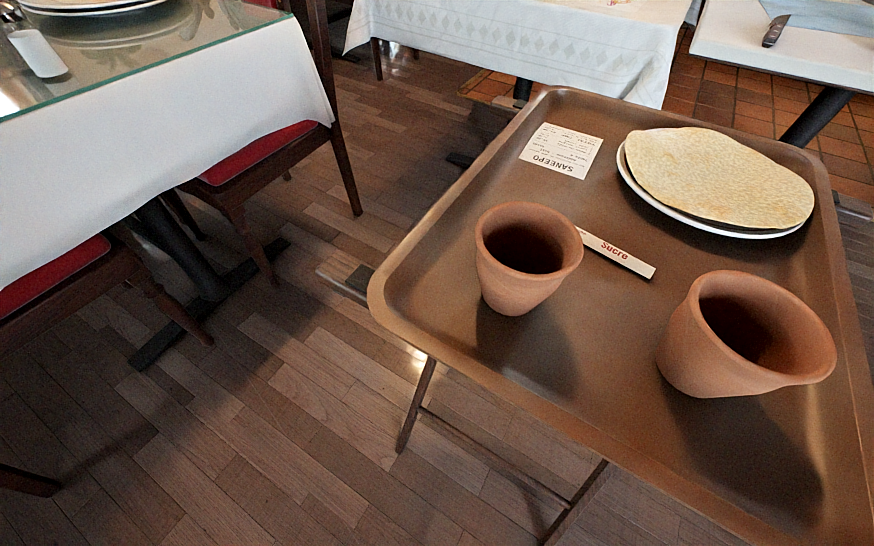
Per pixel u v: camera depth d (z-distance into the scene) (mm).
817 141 1850
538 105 468
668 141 408
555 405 219
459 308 284
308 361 1012
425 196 1487
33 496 794
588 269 314
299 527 771
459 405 945
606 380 249
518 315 278
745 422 234
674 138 418
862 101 2158
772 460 219
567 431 209
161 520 773
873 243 1375
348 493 813
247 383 968
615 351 264
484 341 266
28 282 616
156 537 754
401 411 931
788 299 213
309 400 943
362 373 994
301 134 988
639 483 840
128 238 1295
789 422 234
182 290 1158
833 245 312
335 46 2499
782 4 805
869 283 1247
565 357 260
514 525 783
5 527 758
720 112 2021
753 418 235
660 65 697
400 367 1008
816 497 205
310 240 1311
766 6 789
